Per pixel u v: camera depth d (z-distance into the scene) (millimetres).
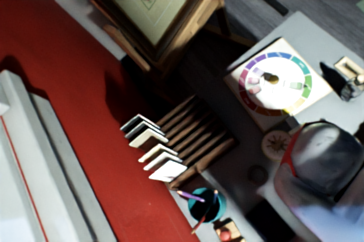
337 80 651
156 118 1430
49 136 375
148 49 979
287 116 650
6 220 273
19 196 278
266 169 644
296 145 337
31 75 492
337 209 272
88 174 424
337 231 258
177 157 645
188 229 653
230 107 717
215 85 750
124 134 736
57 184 292
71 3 1299
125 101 1046
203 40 1745
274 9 1648
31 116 340
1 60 436
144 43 957
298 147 329
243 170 661
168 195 701
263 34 1623
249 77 710
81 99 633
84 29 1405
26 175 301
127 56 1786
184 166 615
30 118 335
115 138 650
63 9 1274
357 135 604
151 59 1040
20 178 296
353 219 249
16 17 637
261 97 682
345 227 252
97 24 1472
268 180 636
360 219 244
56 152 363
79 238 264
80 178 370
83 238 269
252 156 663
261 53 718
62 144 390
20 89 362
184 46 1297
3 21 554
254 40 1631
